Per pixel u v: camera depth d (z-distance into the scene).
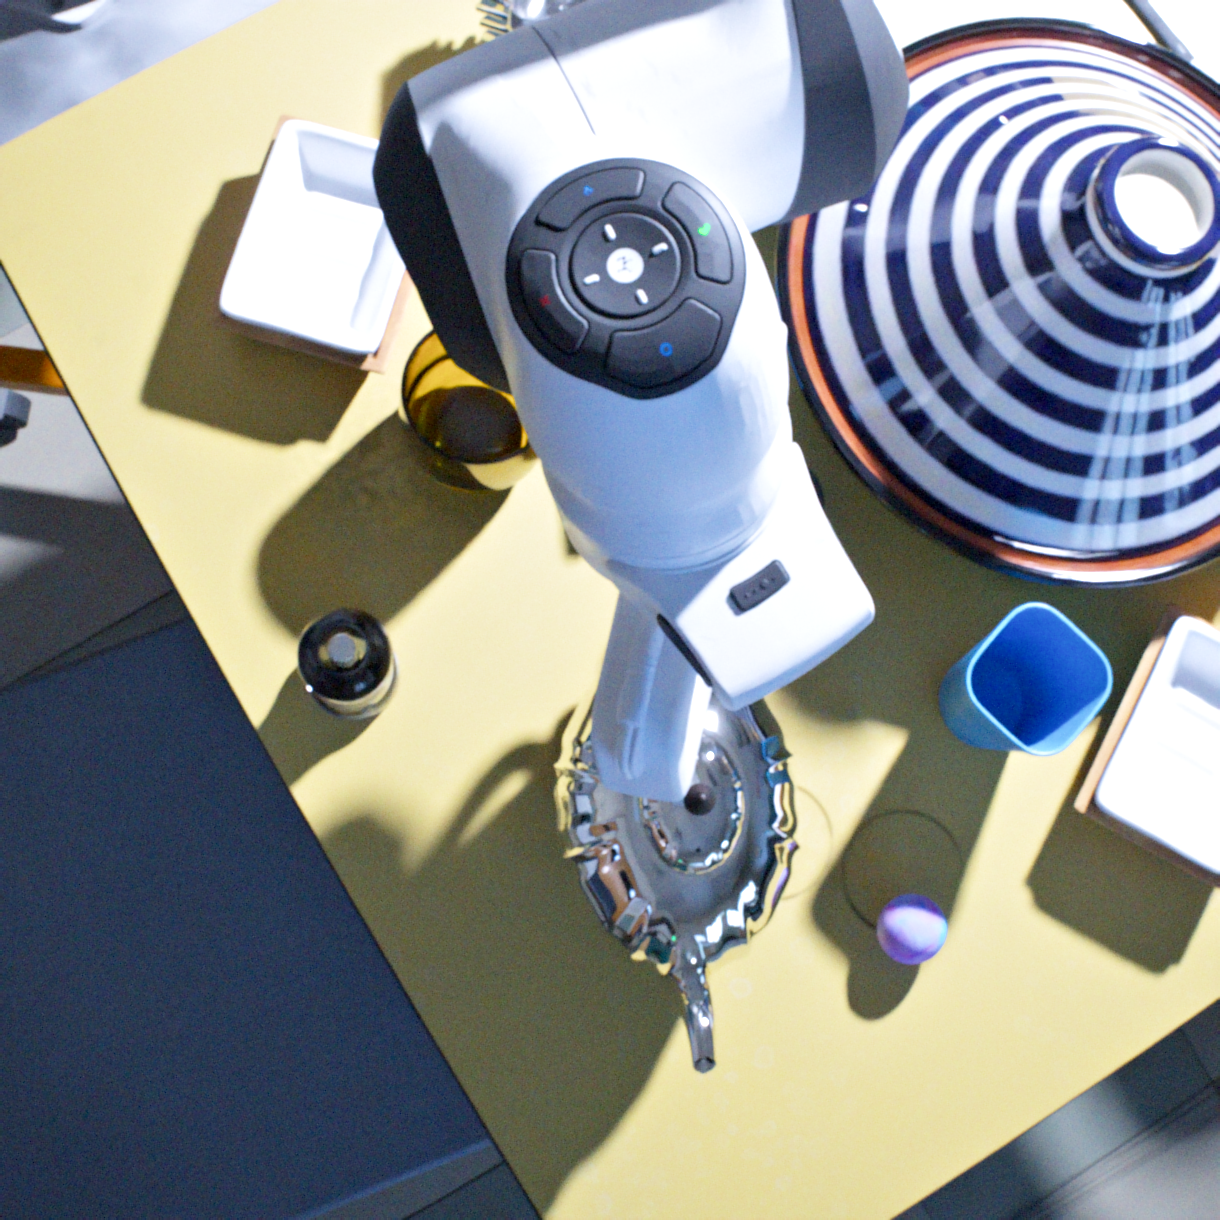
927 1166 0.917
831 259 0.909
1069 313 0.831
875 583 0.965
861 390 0.900
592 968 0.920
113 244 0.961
